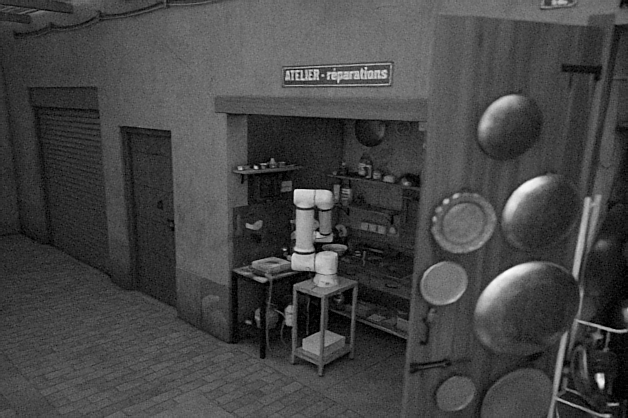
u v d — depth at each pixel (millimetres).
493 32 1972
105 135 5511
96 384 3838
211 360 4235
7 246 7326
